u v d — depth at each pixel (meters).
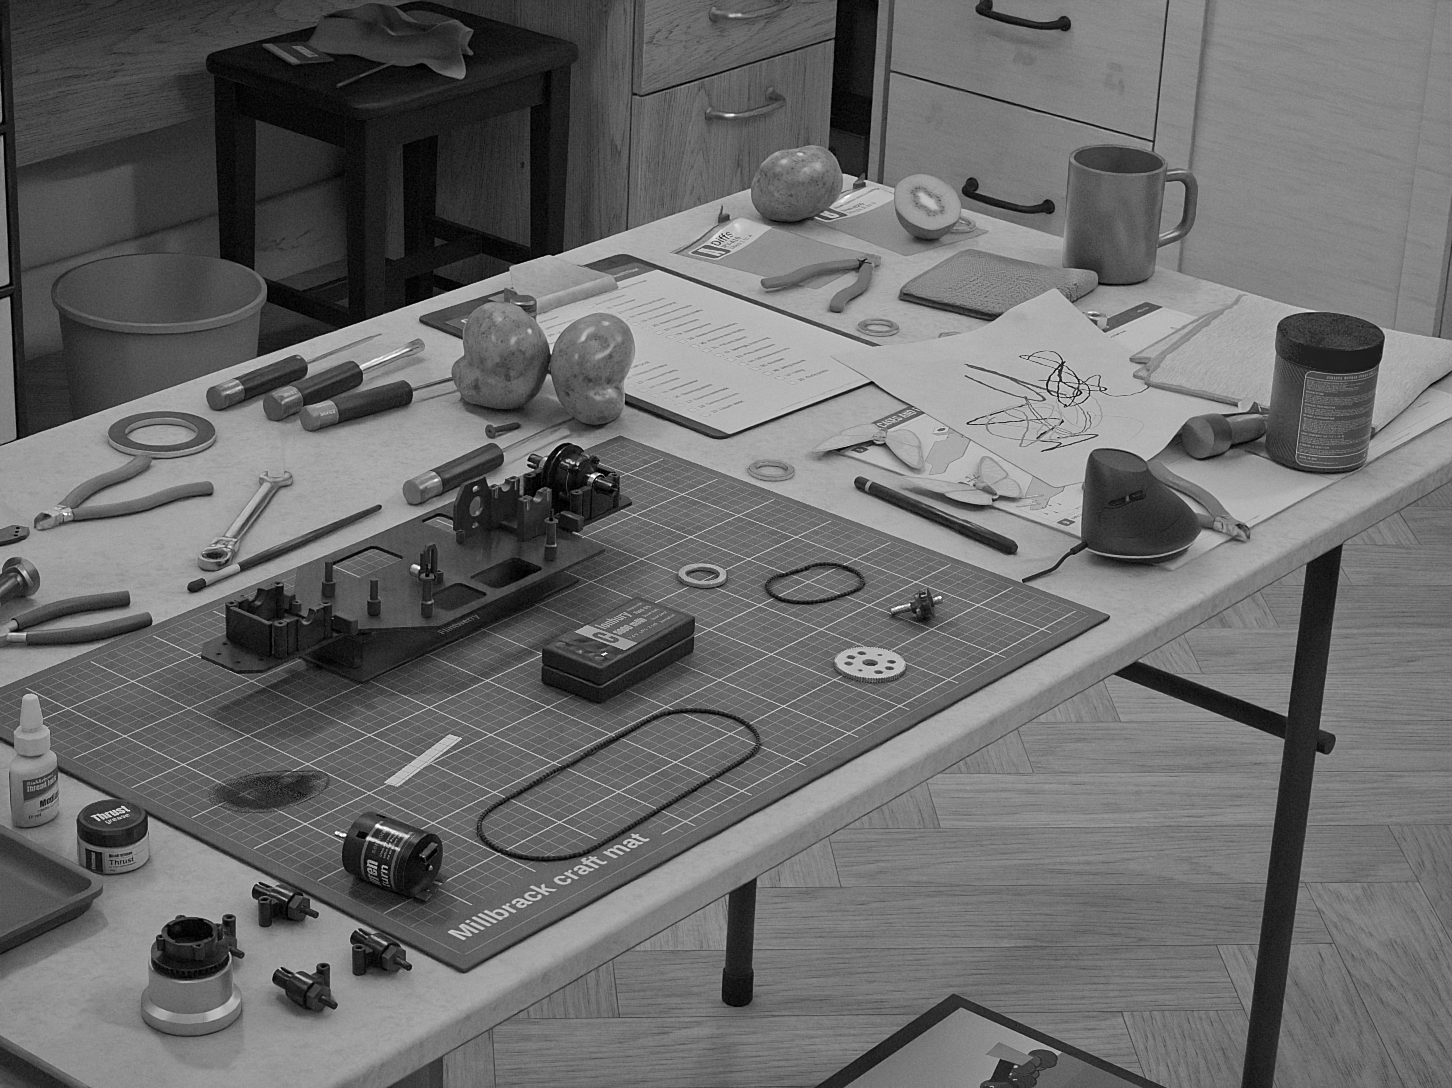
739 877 1.904
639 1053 3.065
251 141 4.314
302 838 1.890
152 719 2.011
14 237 3.693
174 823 1.900
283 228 4.819
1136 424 2.499
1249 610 3.976
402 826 1.835
